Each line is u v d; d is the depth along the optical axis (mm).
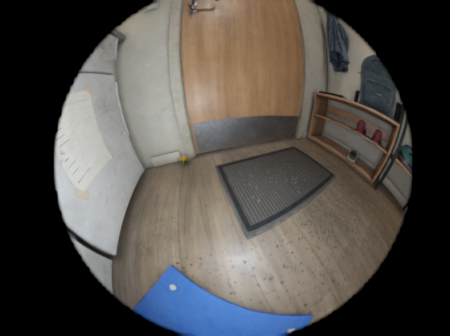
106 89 136
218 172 501
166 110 436
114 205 196
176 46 243
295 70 476
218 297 106
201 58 337
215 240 252
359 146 474
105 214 138
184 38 232
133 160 382
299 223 269
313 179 416
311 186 384
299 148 687
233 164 548
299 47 354
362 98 237
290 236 240
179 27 172
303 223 265
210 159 609
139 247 183
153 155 539
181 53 286
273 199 358
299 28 230
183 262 185
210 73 402
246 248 230
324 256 150
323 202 312
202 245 237
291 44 341
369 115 296
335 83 491
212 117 546
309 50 365
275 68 454
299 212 303
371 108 200
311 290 78
